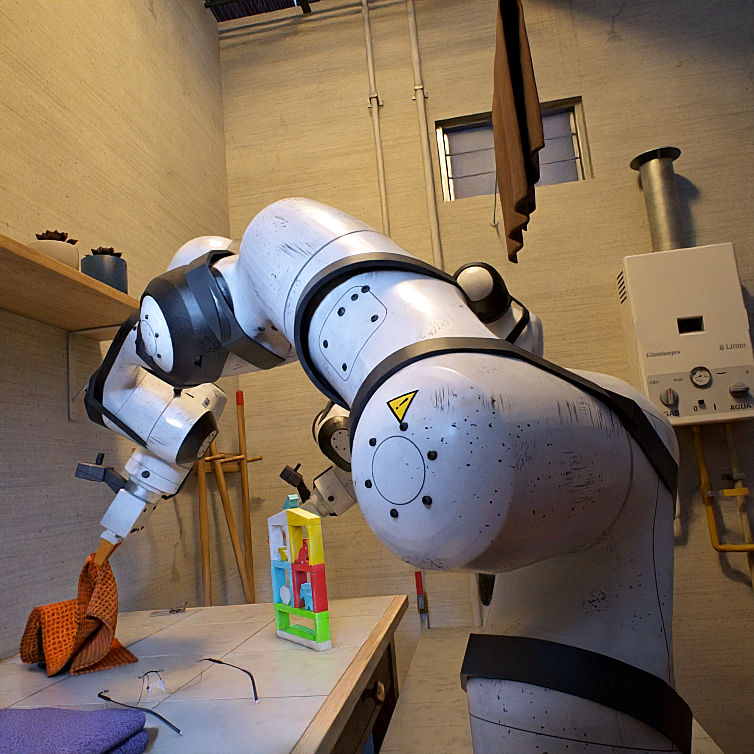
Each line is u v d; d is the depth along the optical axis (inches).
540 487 10.74
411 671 42.82
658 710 12.00
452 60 88.71
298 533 38.31
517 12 44.34
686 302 73.43
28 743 21.15
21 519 43.85
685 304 73.42
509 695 12.61
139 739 23.02
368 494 11.52
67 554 48.19
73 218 53.80
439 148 88.50
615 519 13.45
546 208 83.64
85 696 30.86
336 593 81.31
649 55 84.17
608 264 81.32
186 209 76.80
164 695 29.92
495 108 49.13
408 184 87.28
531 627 13.73
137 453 38.30
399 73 89.77
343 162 89.32
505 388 11.18
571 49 86.07
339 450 49.26
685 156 81.58
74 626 37.41
